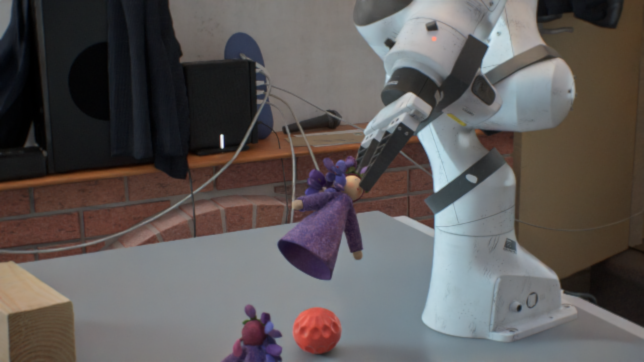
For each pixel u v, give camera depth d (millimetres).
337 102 2957
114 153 2454
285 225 1968
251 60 2642
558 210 3434
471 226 1405
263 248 1831
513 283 1431
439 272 1450
